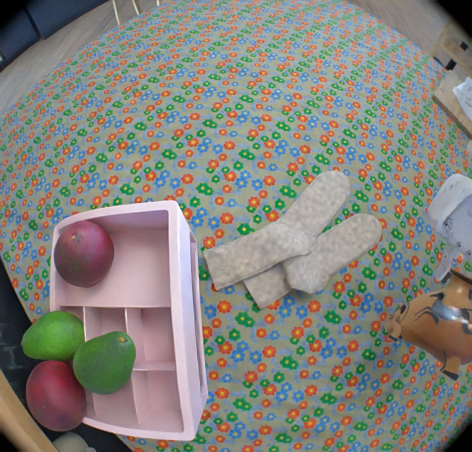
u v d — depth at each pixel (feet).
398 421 1.053
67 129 1.576
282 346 1.214
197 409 0.800
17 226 1.376
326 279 1.277
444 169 1.510
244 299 1.279
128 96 1.641
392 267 1.318
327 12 2.047
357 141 1.540
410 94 1.712
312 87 1.665
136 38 1.865
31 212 1.402
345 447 1.030
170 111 1.590
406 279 1.297
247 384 1.160
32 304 1.242
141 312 0.995
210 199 1.420
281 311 1.262
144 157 1.494
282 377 1.169
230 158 1.489
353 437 1.047
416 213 1.408
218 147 1.509
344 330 1.230
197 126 1.553
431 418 1.031
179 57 1.754
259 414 1.112
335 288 1.291
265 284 1.270
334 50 1.819
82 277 0.854
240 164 1.478
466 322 0.665
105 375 0.657
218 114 1.579
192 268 1.289
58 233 0.986
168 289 1.023
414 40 6.193
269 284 1.270
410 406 1.076
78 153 1.514
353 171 1.477
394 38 1.987
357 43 1.882
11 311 1.740
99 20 6.213
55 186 1.450
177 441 1.059
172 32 1.871
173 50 1.785
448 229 0.734
